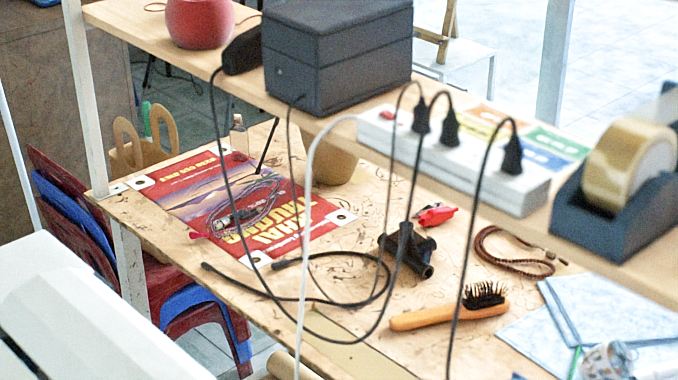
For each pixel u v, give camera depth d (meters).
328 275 1.562
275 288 1.531
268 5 3.821
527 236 0.996
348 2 1.249
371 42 1.230
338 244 1.644
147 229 1.692
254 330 2.766
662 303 0.892
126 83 2.780
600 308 1.462
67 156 2.732
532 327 1.434
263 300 1.502
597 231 0.929
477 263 1.590
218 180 1.847
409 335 1.422
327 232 1.677
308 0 1.257
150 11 1.604
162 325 2.294
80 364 1.147
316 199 1.780
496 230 1.671
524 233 0.997
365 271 1.571
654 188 0.921
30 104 2.585
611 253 0.925
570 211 0.946
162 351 1.163
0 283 1.346
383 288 1.517
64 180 2.049
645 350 1.385
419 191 1.805
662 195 0.930
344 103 1.239
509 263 1.589
